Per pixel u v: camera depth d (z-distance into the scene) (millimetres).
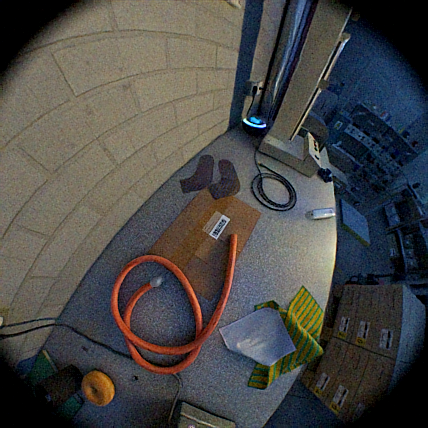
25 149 61
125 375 137
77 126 110
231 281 250
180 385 137
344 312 676
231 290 256
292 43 308
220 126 504
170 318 220
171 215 338
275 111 1557
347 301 715
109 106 133
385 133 1170
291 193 395
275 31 270
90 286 228
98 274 246
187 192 377
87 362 131
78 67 60
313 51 145
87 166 159
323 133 471
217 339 203
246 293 253
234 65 292
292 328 194
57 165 111
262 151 497
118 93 130
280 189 403
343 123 1587
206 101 325
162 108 224
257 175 416
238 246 301
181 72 189
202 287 253
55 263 153
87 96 96
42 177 96
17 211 73
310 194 405
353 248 1191
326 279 260
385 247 1182
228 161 453
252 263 286
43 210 113
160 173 356
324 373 424
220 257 287
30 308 96
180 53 150
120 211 286
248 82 418
